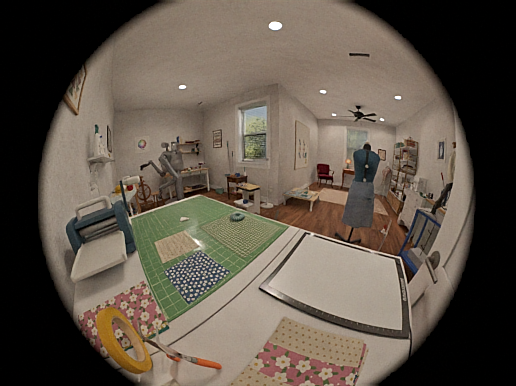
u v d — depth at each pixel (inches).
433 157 38.18
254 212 102.38
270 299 8.92
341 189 177.05
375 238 65.01
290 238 16.82
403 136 90.61
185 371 2.82
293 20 20.99
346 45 27.30
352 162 175.95
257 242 16.04
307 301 8.14
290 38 33.55
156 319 5.67
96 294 4.69
